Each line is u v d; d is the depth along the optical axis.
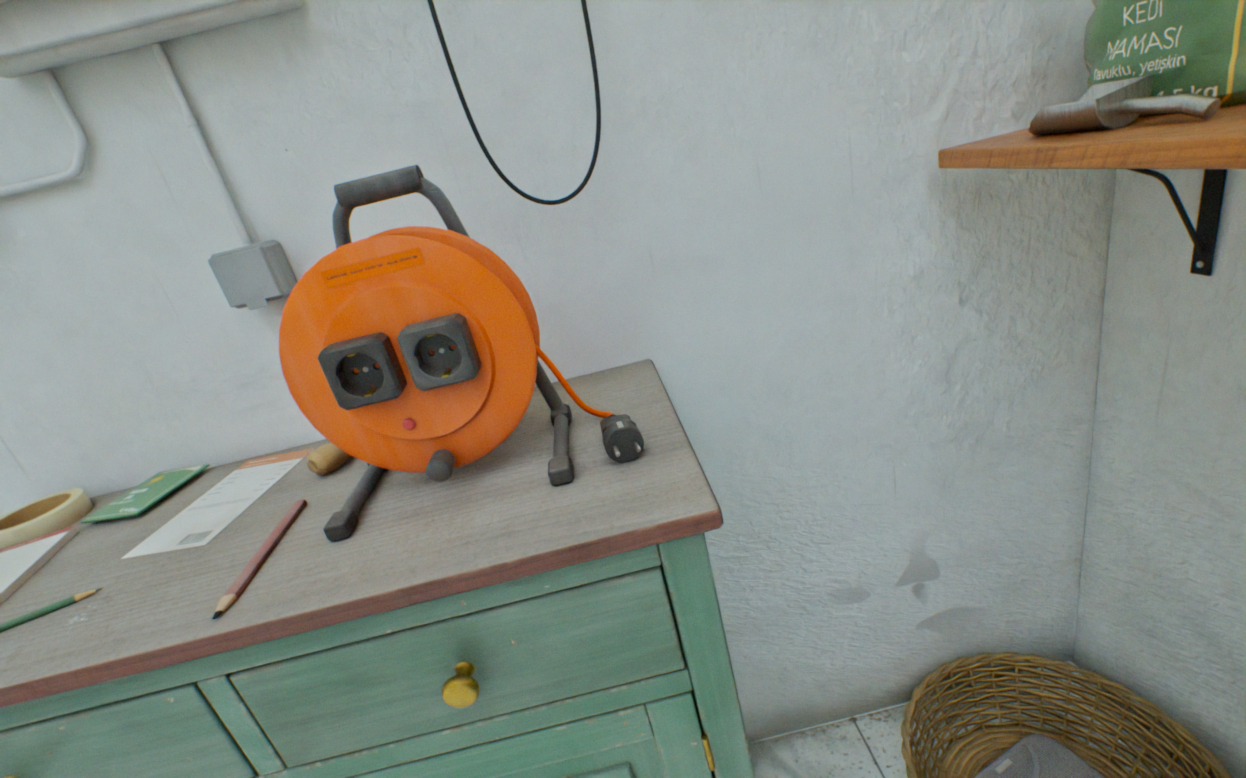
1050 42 0.704
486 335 0.508
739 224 0.746
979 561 0.987
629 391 0.697
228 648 0.447
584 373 0.800
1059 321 0.838
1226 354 0.684
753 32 0.669
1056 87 0.723
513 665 0.503
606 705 0.532
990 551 0.982
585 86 0.673
